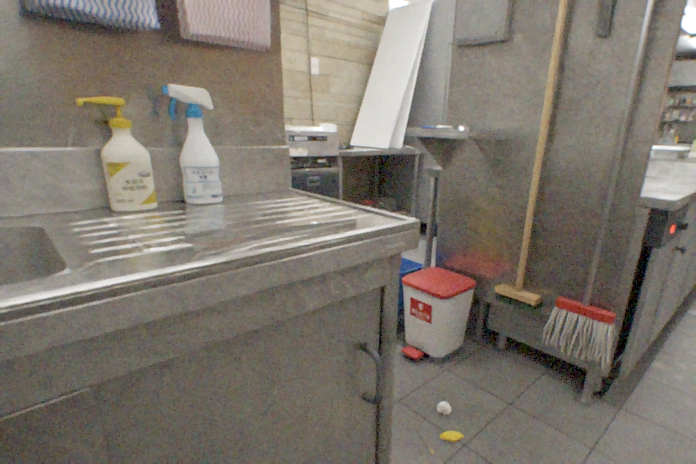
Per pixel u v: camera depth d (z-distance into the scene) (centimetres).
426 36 328.3
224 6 81.7
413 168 367.6
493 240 168.7
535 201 148.8
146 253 55.9
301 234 65.6
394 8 343.0
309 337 74.1
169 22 83.2
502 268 168.4
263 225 73.0
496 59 151.5
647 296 137.5
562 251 148.7
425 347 174.7
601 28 123.7
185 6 76.0
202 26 79.3
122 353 49.7
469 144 167.4
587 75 130.8
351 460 93.3
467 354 181.7
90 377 47.8
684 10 111.5
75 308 42.4
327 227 69.8
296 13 301.4
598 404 151.7
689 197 139.1
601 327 139.1
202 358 59.9
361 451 95.2
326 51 327.4
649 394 158.8
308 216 81.4
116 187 76.7
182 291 50.0
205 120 93.1
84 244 58.6
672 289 178.9
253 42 87.3
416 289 168.8
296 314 67.7
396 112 318.9
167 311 49.3
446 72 322.5
